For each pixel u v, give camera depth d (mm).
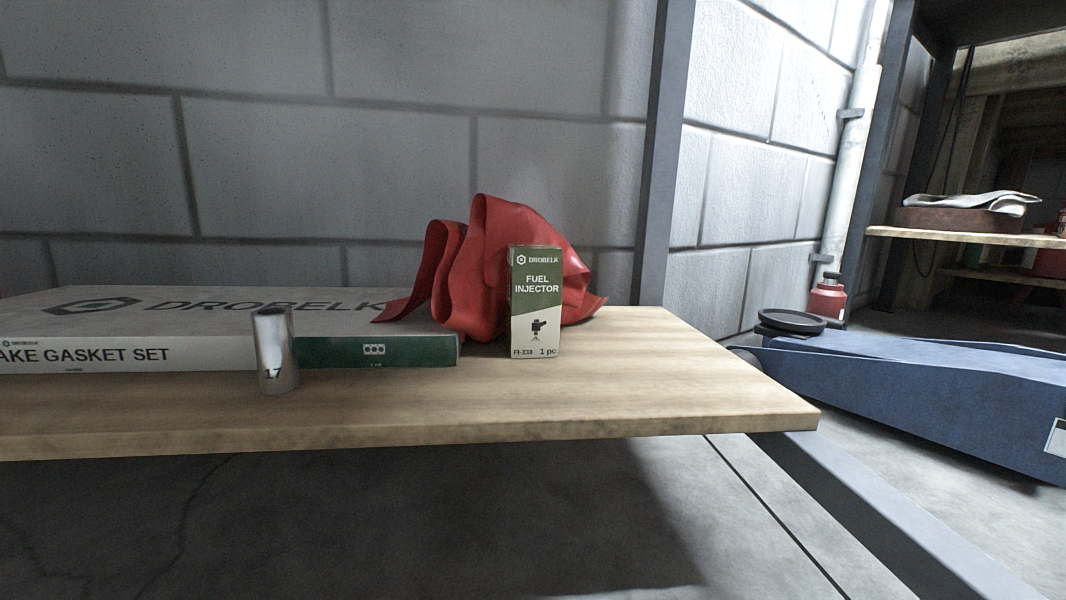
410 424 269
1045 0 930
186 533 393
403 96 571
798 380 675
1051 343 1096
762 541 410
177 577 349
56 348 314
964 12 999
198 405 281
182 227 576
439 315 357
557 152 614
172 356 326
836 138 971
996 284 1681
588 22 577
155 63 527
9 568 351
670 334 472
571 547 394
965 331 1178
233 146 560
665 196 568
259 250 596
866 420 655
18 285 568
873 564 388
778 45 728
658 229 578
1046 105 1542
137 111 537
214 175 565
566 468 510
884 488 249
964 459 561
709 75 625
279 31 535
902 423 573
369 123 573
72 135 534
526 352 381
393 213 606
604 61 593
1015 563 395
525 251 359
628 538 407
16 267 562
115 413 267
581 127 610
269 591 340
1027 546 416
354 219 601
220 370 334
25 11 498
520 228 400
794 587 361
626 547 397
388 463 506
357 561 371
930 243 1360
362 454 522
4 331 320
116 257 575
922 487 500
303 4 531
